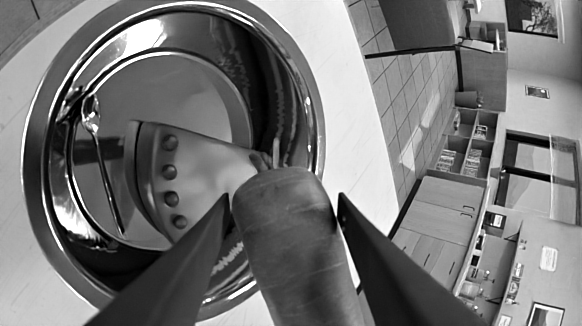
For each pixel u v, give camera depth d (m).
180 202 0.228
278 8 0.327
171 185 0.220
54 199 0.136
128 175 0.236
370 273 0.098
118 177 0.229
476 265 2.426
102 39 0.132
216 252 0.127
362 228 0.115
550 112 3.468
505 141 3.630
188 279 0.086
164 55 0.237
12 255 0.153
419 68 2.711
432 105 3.215
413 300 0.066
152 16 0.155
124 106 0.221
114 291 0.167
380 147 0.598
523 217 2.591
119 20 0.134
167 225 0.222
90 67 0.147
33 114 0.109
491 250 2.538
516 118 3.760
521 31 4.116
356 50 0.470
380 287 0.086
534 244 2.289
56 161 0.147
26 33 0.136
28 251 0.167
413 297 0.067
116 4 0.129
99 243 0.200
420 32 0.807
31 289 0.167
